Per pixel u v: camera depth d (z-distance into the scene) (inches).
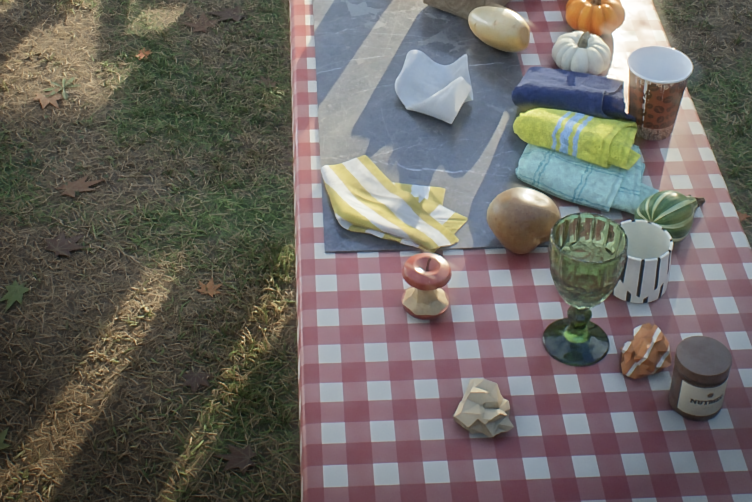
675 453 65.94
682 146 84.45
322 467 64.68
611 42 93.07
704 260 76.54
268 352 118.14
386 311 72.75
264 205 133.02
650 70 85.64
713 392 66.57
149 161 137.64
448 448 65.77
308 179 80.97
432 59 90.66
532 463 65.22
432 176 81.31
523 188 76.61
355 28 93.24
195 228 130.19
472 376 69.37
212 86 147.63
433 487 63.97
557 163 80.44
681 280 75.24
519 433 66.61
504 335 71.64
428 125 85.12
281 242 128.94
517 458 65.43
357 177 80.90
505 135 84.57
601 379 69.47
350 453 65.37
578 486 64.26
